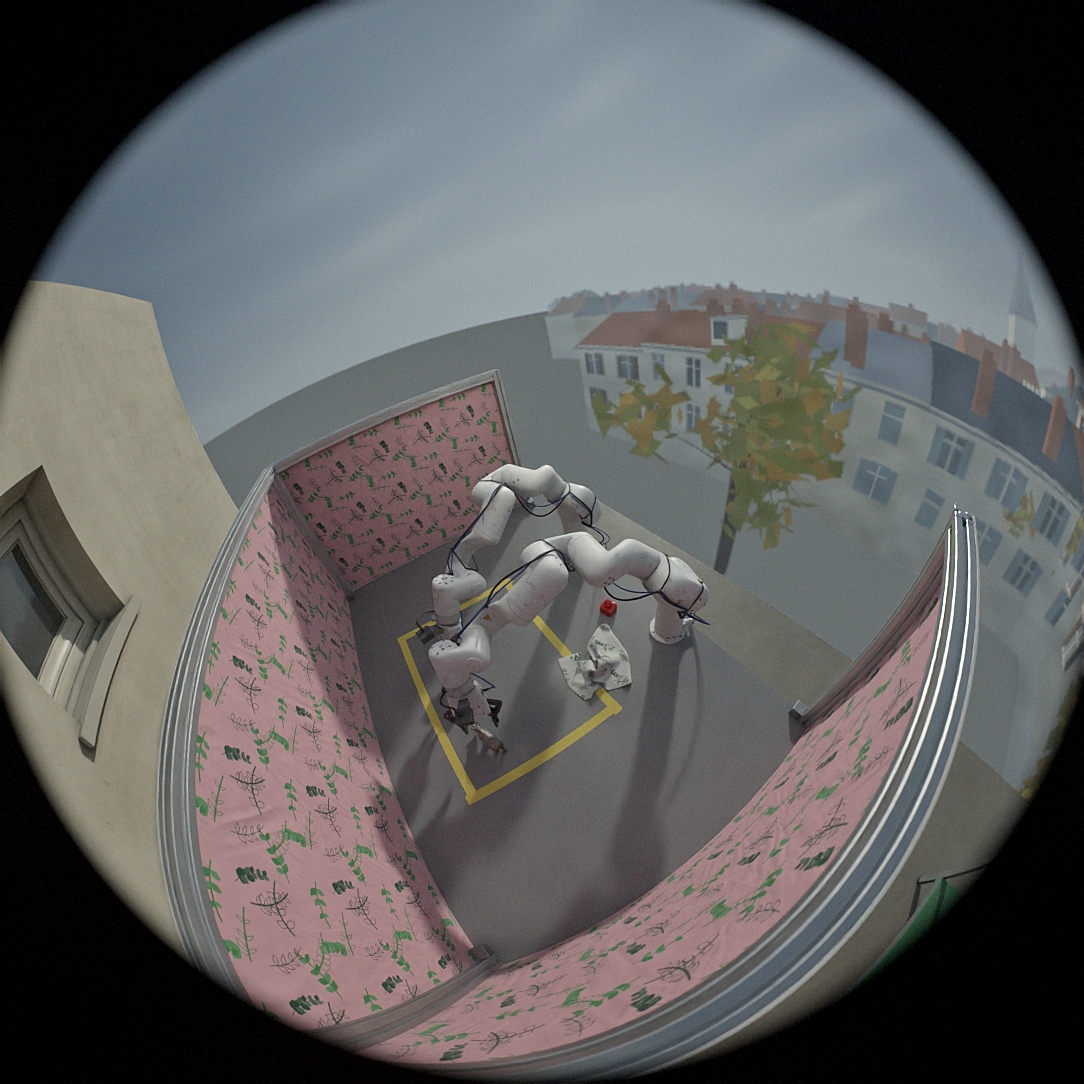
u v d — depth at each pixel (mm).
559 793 689
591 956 208
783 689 1437
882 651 398
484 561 1510
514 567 1442
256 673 492
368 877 342
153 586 738
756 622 1842
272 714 466
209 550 1290
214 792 205
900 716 195
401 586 1468
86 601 395
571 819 625
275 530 944
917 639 273
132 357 716
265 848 209
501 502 915
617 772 709
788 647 1629
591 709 877
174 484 1093
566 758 769
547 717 881
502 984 176
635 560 721
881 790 102
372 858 403
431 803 691
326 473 1216
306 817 346
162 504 949
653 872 466
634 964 136
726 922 133
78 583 363
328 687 781
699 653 942
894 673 296
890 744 176
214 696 332
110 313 439
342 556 1403
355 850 383
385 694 1010
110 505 563
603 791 674
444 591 860
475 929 380
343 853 348
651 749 740
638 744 761
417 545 1605
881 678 341
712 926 141
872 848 62
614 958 173
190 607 949
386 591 1456
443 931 332
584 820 618
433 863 541
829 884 63
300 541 1157
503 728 871
